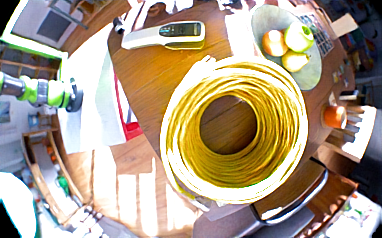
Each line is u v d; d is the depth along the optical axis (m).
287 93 0.146
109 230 0.998
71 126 0.389
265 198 0.373
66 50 1.017
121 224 1.230
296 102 0.145
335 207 0.362
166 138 0.157
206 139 0.310
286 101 0.165
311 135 0.300
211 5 0.276
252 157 0.272
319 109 0.291
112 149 1.102
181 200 1.125
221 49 0.290
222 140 0.309
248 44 0.286
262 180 0.184
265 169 0.213
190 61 0.296
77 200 0.953
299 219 0.429
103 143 0.386
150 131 0.313
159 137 0.313
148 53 0.296
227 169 0.252
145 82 0.303
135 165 1.105
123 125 0.405
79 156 1.142
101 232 0.874
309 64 0.235
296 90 0.145
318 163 0.307
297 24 0.142
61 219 0.417
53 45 0.810
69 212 0.770
